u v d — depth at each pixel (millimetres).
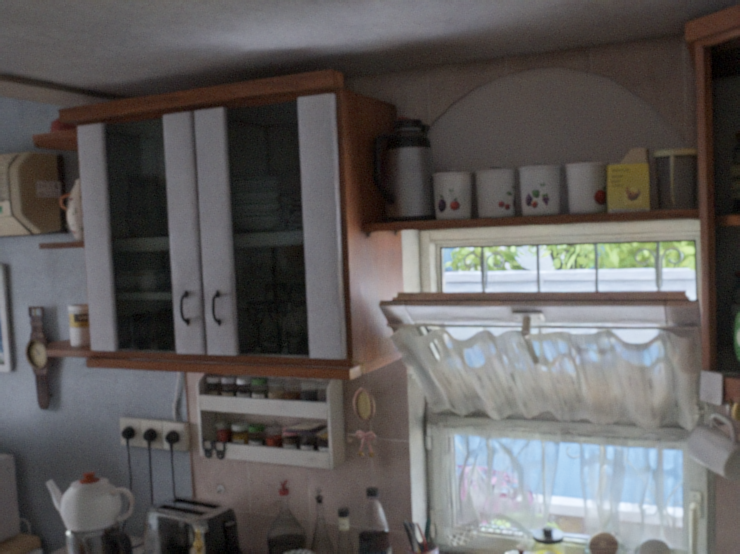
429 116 1980
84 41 1559
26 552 2557
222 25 1493
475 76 1923
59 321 2561
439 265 2175
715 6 1492
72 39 1538
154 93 2161
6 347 2648
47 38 1520
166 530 2123
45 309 2584
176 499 2256
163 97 1892
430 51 1795
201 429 2256
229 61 1807
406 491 2083
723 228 1709
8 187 2363
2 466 2555
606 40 1751
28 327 2623
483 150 1938
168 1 1323
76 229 2181
